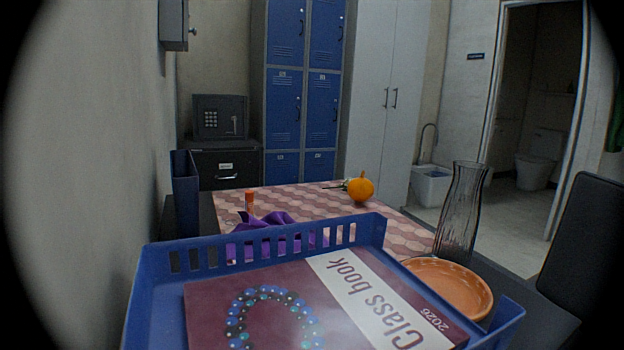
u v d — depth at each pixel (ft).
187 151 2.409
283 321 0.907
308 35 6.066
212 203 2.515
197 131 5.713
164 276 1.100
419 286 1.200
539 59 11.798
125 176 1.222
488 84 8.329
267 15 5.605
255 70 6.564
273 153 6.422
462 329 0.887
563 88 10.955
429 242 2.032
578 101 6.001
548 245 6.706
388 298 1.042
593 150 5.776
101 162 0.887
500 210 9.033
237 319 0.899
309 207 2.545
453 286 1.496
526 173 11.045
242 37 6.864
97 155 0.849
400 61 7.041
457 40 9.223
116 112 1.106
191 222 1.763
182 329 0.898
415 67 7.285
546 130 11.332
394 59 6.951
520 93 12.256
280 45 5.874
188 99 6.715
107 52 0.966
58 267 0.515
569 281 2.371
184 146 5.276
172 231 1.976
